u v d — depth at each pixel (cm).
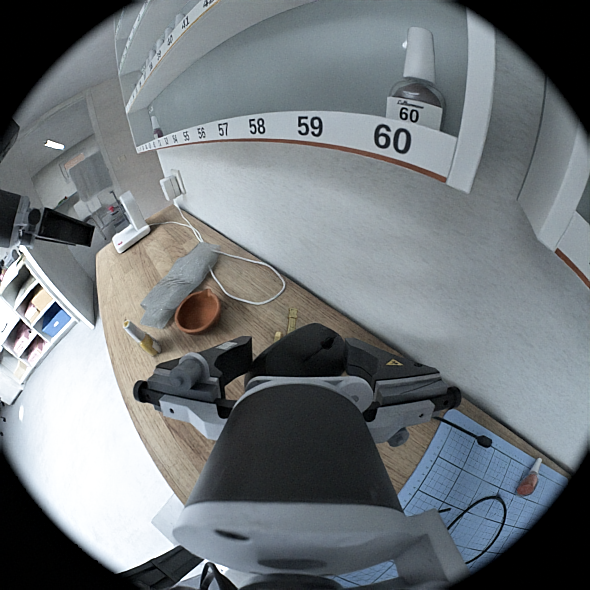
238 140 14.7
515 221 9.1
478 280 14.3
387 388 9.0
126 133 122.3
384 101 10.5
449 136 5.5
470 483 12.3
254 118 12.0
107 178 193.2
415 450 17.8
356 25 6.0
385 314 26.7
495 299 13.5
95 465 58.7
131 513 44.7
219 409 8.3
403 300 23.0
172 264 42.2
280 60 12.0
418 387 8.6
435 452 16.8
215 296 31.2
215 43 11.9
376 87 9.9
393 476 16.2
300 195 24.8
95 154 155.8
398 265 20.8
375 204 18.4
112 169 133.3
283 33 9.1
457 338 19.3
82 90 51.0
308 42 9.2
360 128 8.2
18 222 5.7
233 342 15.4
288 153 21.4
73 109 70.1
